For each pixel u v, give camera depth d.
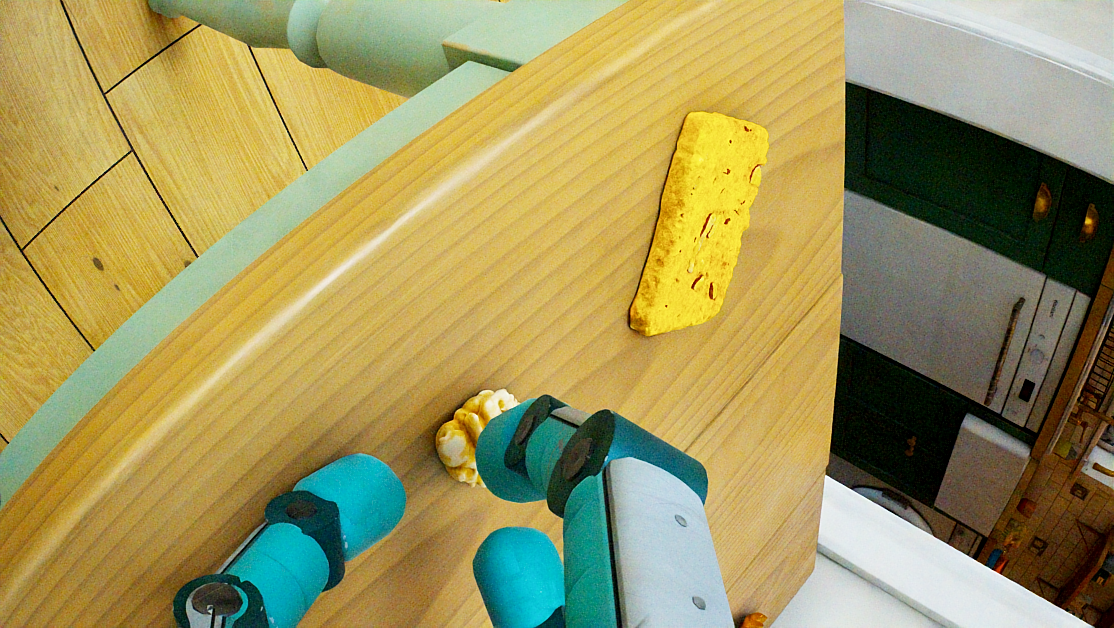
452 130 0.185
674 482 0.110
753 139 0.244
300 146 0.938
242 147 0.871
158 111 0.756
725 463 0.372
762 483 0.429
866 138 1.842
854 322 2.366
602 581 0.090
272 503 0.152
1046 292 1.724
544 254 0.207
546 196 0.198
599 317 0.239
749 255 0.297
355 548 0.159
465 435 0.203
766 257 0.309
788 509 0.497
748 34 0.233
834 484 0.718
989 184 1.661
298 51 0.429
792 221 0.314
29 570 0.118
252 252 0.237
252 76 0.836
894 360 2.366
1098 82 1.125
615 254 0.231
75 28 0.615
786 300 0.343
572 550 0.100
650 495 0.103
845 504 0.703
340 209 0.172
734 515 0.417
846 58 1.525
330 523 0.149
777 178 0.288
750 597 0.529
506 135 0.182
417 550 0.219
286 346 0.155
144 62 0.714
